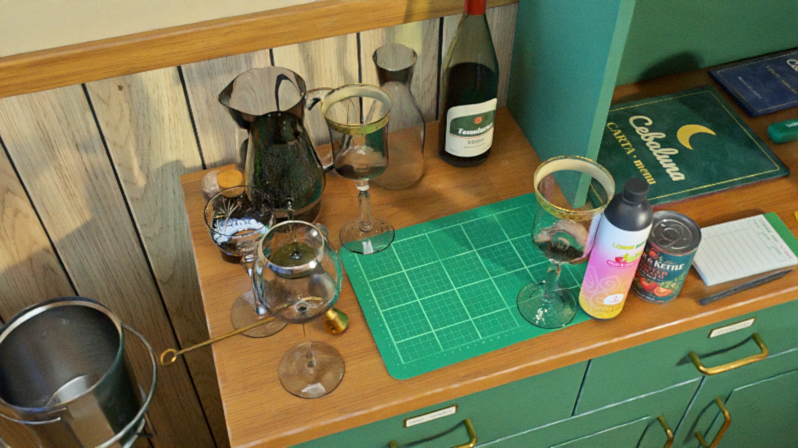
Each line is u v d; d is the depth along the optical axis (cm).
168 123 110.6
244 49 103.8
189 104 109.6
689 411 123.1
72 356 124.2
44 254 120.6
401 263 103.3
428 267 102.9
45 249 120.0
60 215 116.3
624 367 104.6
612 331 96.5
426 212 109.9
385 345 94.8
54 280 125.1
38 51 96.5
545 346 95.0
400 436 98.7
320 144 122.2
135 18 97.9
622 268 89.2
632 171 113.6
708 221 108.7
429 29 113.1
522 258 103.9
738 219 108.9
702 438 129.8
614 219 84.8
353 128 89.5
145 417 114.8
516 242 105.7
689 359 109.2
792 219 108.9
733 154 116.0
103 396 109.2
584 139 101.7
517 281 101.3
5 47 95.4
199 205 110.8
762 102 124.7
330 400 90.1
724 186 111.6
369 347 95.0
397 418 95.1
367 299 99.4
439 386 91.4
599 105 96.6
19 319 114.3
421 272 102.3
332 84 114.7
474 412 100.3
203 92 108.8
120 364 111.2
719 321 103.6
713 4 122.3
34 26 94.6
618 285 91.5
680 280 96.2
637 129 119.8
